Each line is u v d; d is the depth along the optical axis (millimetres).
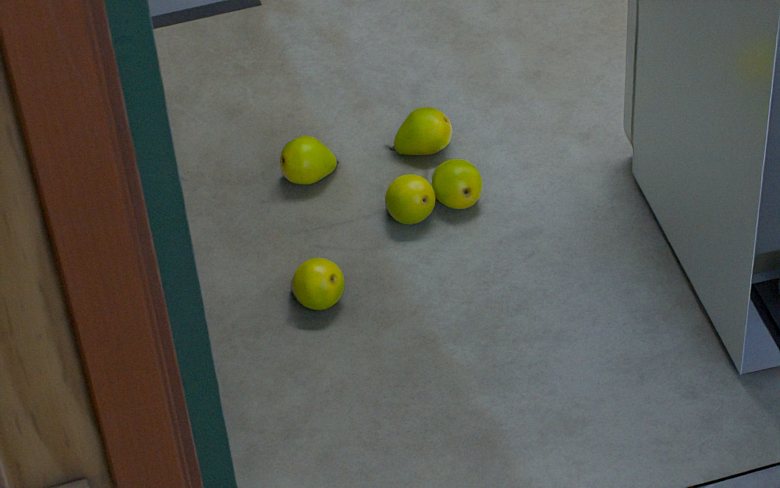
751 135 1972
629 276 2343
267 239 2438
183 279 1652
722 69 2021
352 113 2629
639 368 2222
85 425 1558
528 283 2345
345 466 2135
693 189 2216
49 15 1261
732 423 2148
